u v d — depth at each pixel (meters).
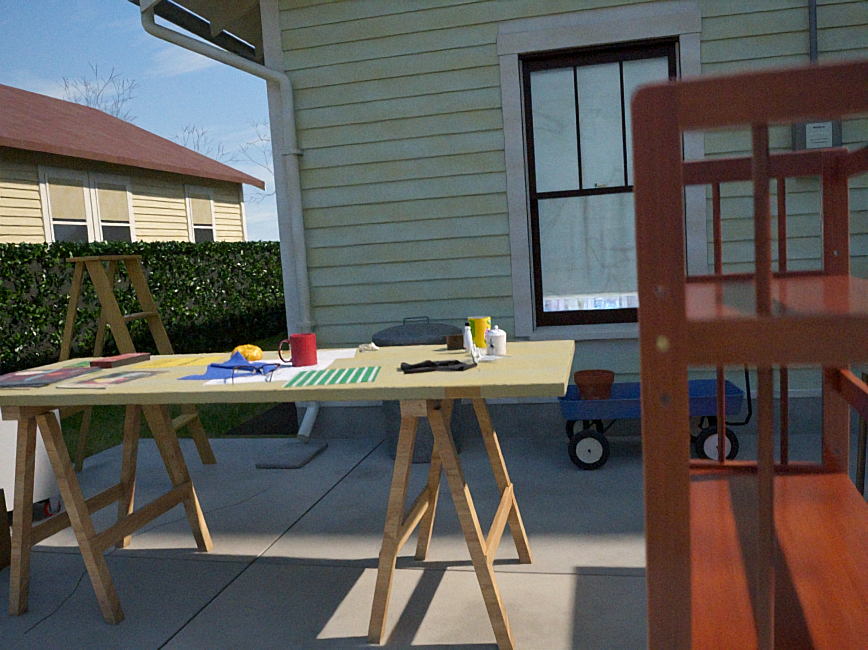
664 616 0.577
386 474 3.558
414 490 3.288
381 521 2.929
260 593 2.348
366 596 2.283
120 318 3.461
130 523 2.363
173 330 8.062
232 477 3.670
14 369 5.836
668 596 0.574
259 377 2.079
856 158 0.923
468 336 2.288
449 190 3.999
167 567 2.598
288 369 2.197
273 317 10.643
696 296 0.852
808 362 0.519
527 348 2.308
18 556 2.235
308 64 4.082
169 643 2.059
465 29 3.874
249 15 4.608
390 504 1.930
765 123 0.513
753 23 3.556
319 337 4.280
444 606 2.184
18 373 2.443
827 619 0.683
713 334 0.537
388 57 3.987
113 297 3.454
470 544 1.894
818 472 1.103
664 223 0.538
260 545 2.755
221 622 2.168
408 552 2.604
